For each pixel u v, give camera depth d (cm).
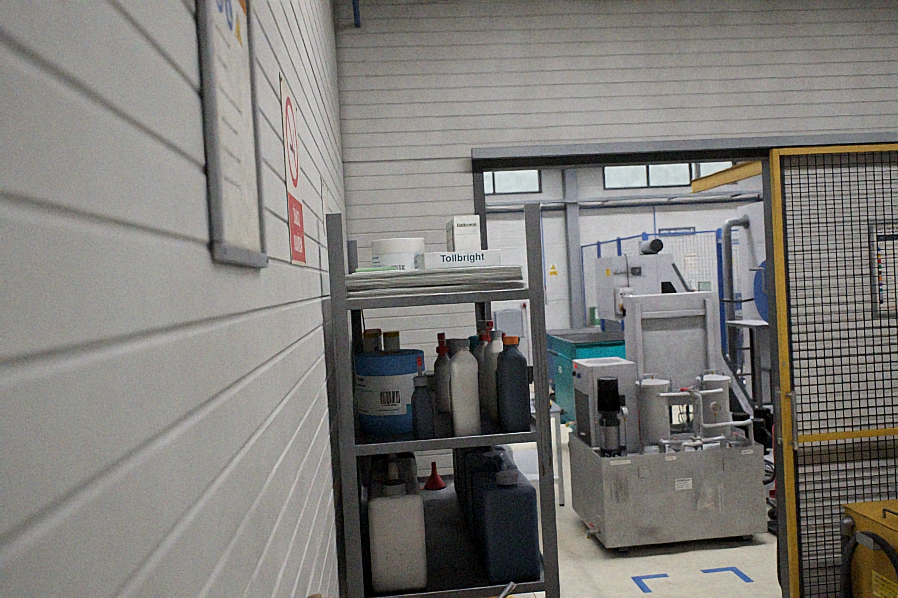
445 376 208.7
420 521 170.6
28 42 29.0
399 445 164.4
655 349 507.0
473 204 313.8
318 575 122.7
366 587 175.2
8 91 27.2
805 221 328.8
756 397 791.8
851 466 332.8
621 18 318.9
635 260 686.9
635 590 398.4
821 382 330.7
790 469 319.3
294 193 118.6
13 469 25.9
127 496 36.9
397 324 311.3
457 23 311.9
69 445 30.6
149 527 39.9
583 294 1225.9
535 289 166.6
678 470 447.5
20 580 26.0
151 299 42.6
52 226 30.2
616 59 319.0
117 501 35.5
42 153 29.7
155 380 42.4
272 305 89.1
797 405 329.7
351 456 163.0
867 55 330.5
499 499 171.5
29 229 28.2
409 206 311.1
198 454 50.9
